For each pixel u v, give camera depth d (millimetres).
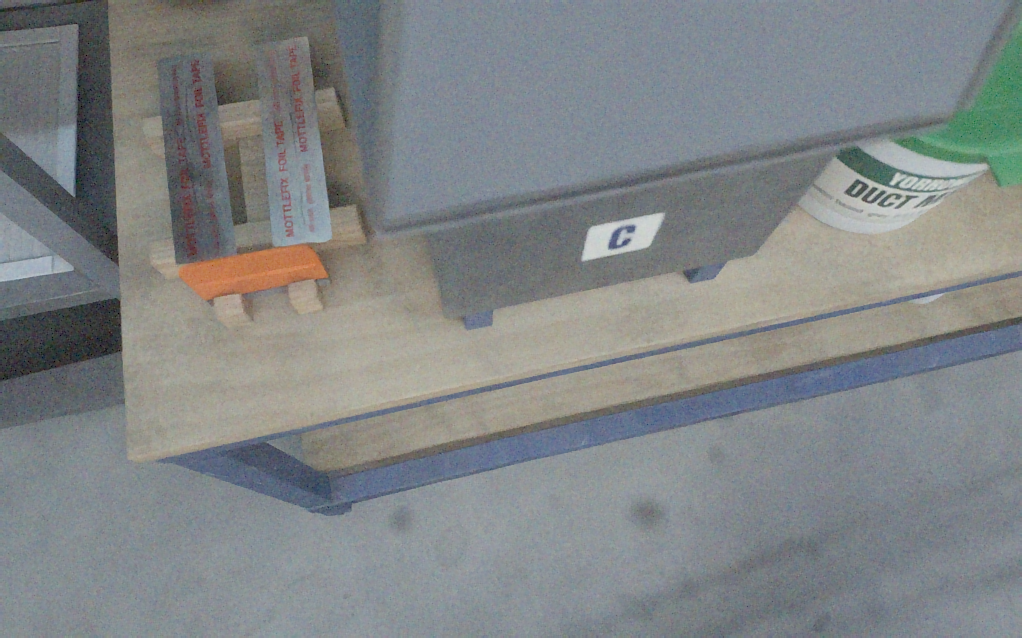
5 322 995
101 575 1164
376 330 585
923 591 1190
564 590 1175
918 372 1174
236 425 555
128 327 580
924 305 1175
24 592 1152
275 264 539
